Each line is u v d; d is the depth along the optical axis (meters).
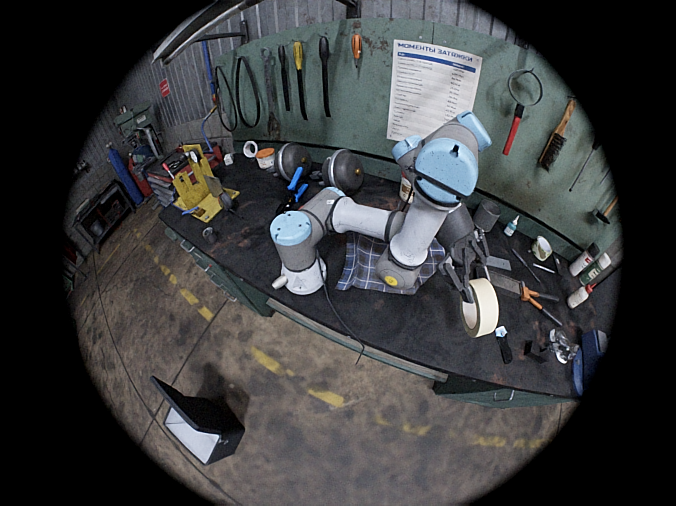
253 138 1.008
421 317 0.497
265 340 1.279
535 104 0.288
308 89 0.669
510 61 0.260
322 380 1.121
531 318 0.450
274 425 0.907
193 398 0.805
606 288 0.424
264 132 0.945
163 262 1.693
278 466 0.714
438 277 0.571
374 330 0.482
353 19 0.363
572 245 0.530
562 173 0.393
